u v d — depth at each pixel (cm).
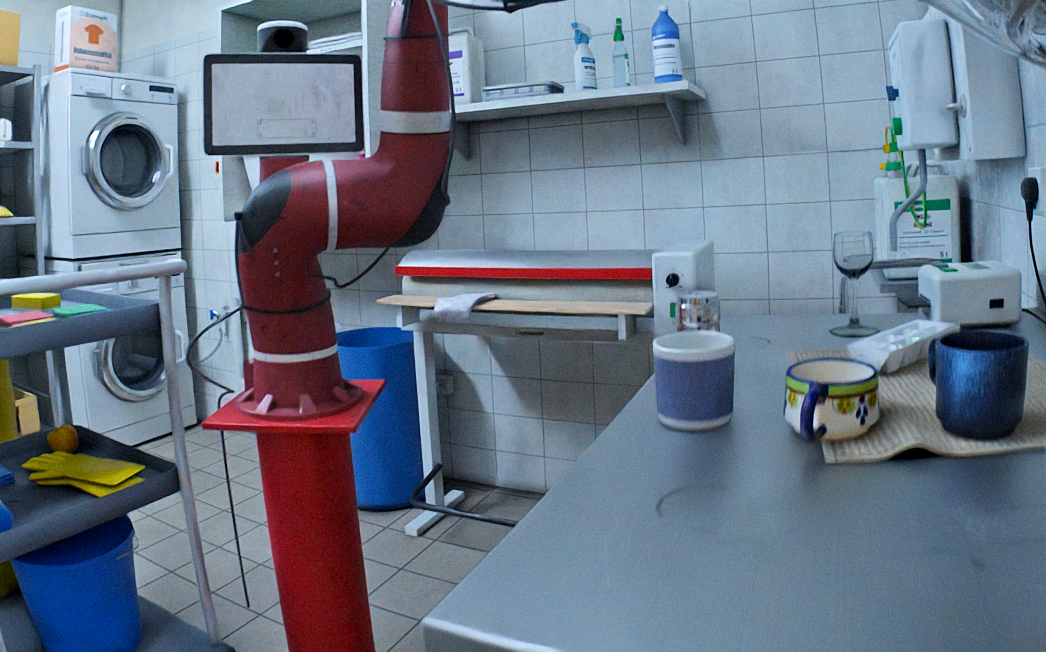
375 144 218.1
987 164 126.3
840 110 191.1
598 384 223.1
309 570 93.0
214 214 309.3
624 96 193.7
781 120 199.1
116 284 273.0
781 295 197.6
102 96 273.2
